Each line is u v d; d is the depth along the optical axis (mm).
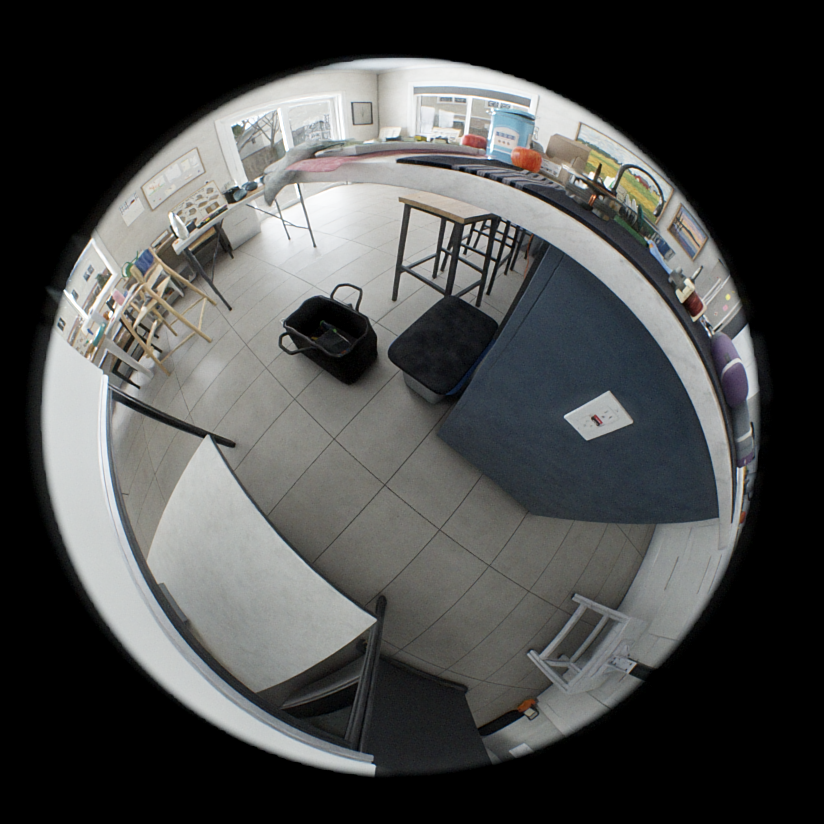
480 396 495
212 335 1194
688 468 122
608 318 157
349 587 764
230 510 644
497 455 673
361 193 2016
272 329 1174
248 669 363
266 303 1256
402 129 1289
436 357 752
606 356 191
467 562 801
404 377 974
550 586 727
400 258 921
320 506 876
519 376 352
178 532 583
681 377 77
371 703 171
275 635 482
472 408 565
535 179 138
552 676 307
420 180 127
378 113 982
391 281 1283
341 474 921
